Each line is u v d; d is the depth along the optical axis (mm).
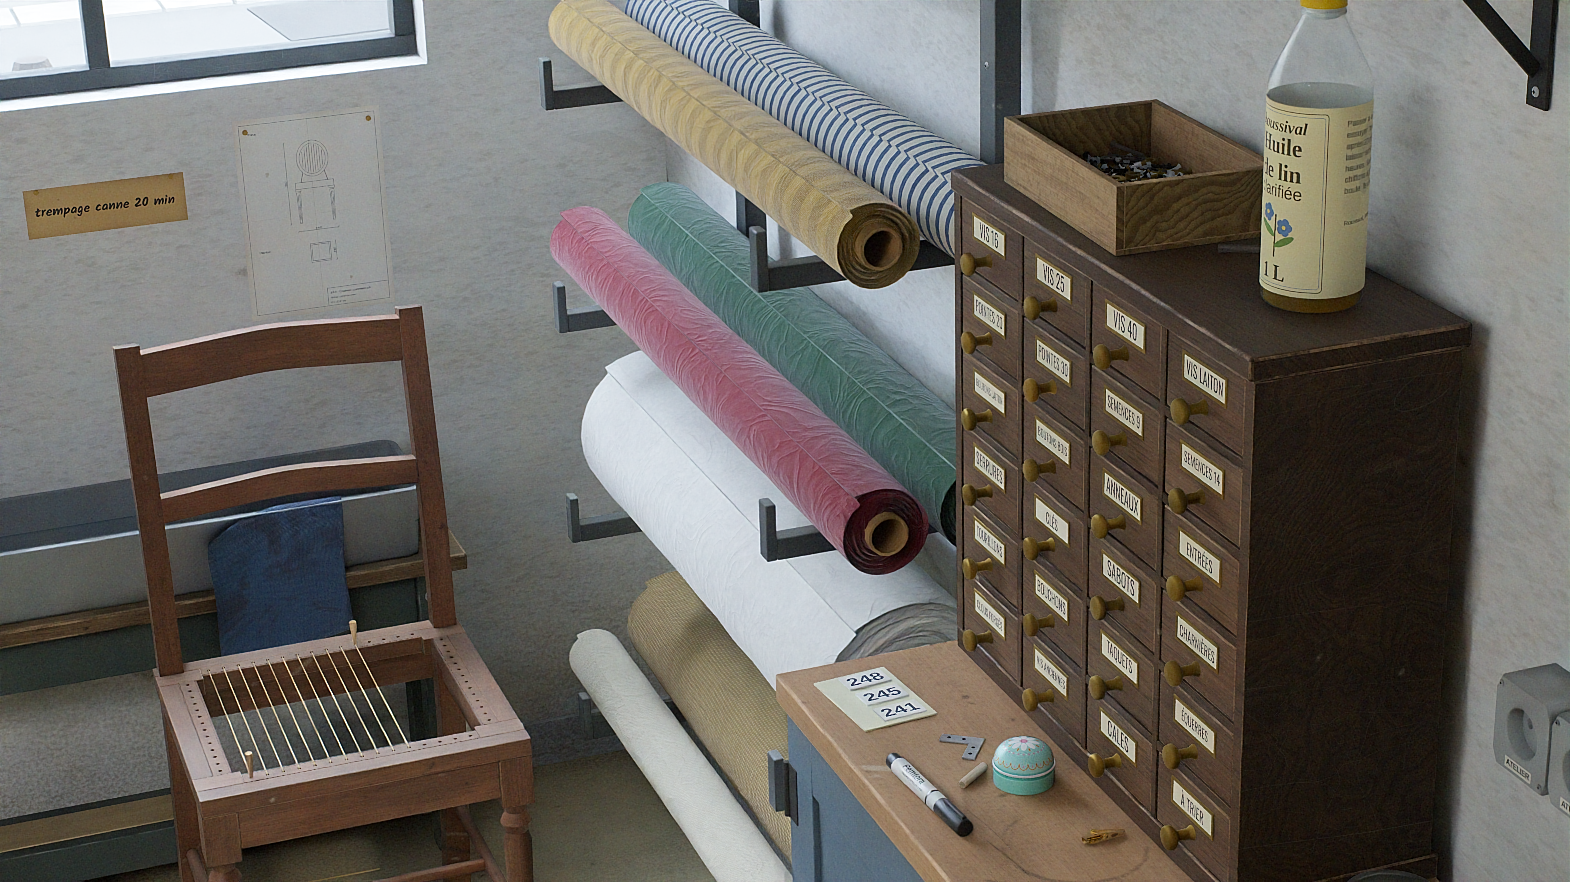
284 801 3437
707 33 3415
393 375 4110
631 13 3648
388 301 4067
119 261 3909
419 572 3969
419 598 4016
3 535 3947
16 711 4084
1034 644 2538
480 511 4235
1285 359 2063
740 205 3672
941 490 2839
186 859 3848
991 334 2522
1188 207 2294
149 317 3952
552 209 4108
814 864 2687
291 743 4257
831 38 3401
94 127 3833
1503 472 2150
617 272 3521
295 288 4011
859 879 2583
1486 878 2266
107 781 4172
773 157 2910
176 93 3857
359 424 4118
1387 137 2234
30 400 3933
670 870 4100
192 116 3875
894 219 2732
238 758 4234
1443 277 2188
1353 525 2137
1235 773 2190
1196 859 2285
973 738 2537
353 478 3760
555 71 4037
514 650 4336
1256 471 2088
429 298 4089
